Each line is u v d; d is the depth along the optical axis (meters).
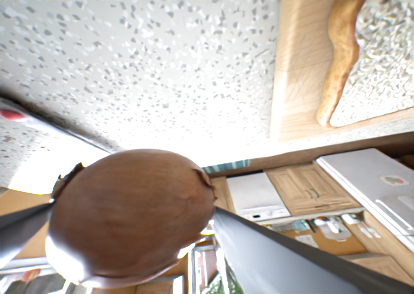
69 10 0.060
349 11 0.052
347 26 0.056
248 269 0.054
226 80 0.094
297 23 0.062
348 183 1.611
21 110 0.090
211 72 0.088
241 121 0.129
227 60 0.084
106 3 0.059
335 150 1.909
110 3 0.059
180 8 0.063
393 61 0.070
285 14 0.063
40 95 0.089
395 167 1.633
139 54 0.076
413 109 0.121
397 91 0.087
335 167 1.772
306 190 1.714
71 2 0.058
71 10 0.060
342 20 0.056
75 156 0.145
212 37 0.073
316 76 0.084
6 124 0.104
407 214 1.279
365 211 1.481
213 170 2.004
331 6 0.058
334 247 1.682
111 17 0.063
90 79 0.084
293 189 1.786
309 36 0.066
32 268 0.840
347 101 0.090
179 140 0.142
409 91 0.088
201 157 0.176
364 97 0.088
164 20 0.066
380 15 0.054
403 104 0.098
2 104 0.084
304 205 1.616
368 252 1.597
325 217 1.509
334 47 0.070
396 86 0.084
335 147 1.835
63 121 0.107
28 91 0.086
